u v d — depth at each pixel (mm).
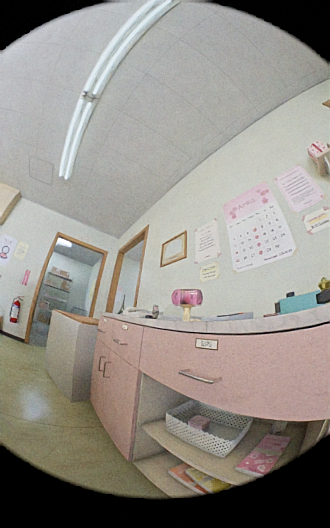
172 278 1161
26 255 1888
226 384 200
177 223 1402
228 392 186
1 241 1621
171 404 421
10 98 490
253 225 718
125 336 607
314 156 366
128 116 1048
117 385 493
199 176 1372
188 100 863
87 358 910
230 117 926
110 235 3047
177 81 708
